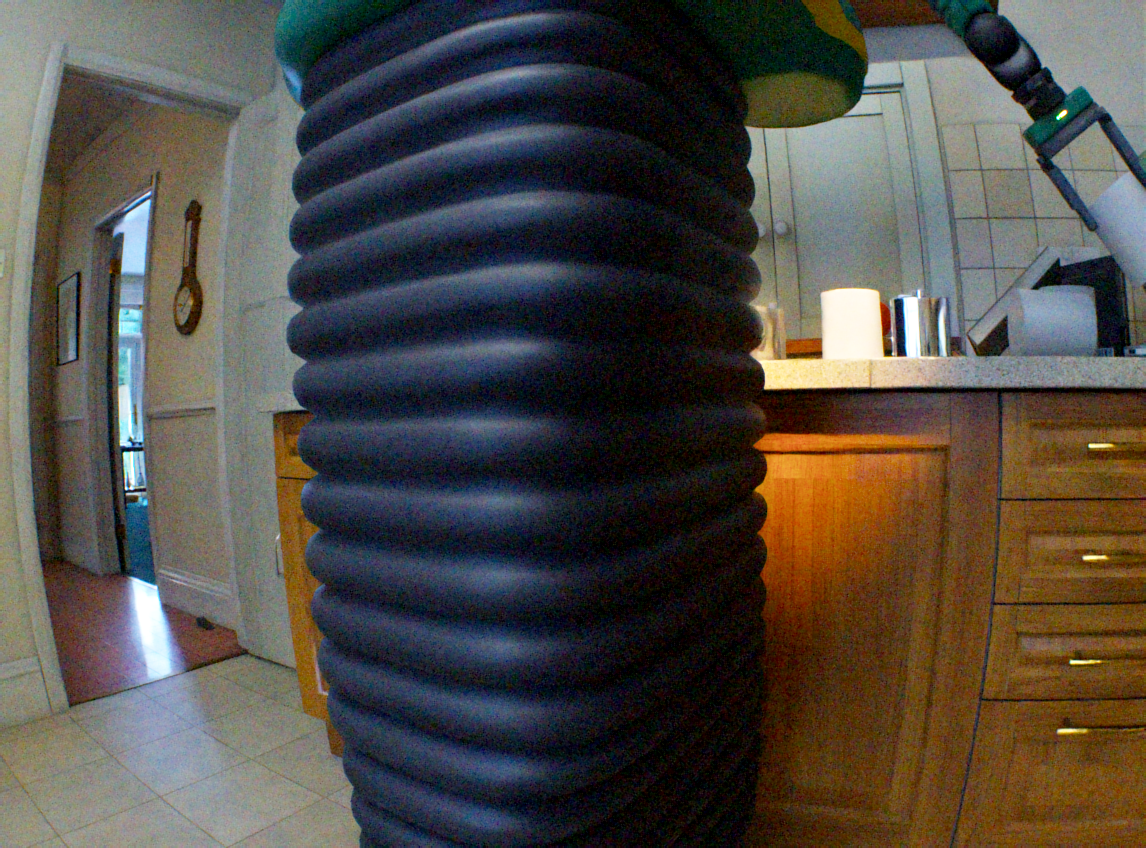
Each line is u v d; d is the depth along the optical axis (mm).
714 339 517
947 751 860
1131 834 708
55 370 3577
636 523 441
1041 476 791
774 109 604
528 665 402
